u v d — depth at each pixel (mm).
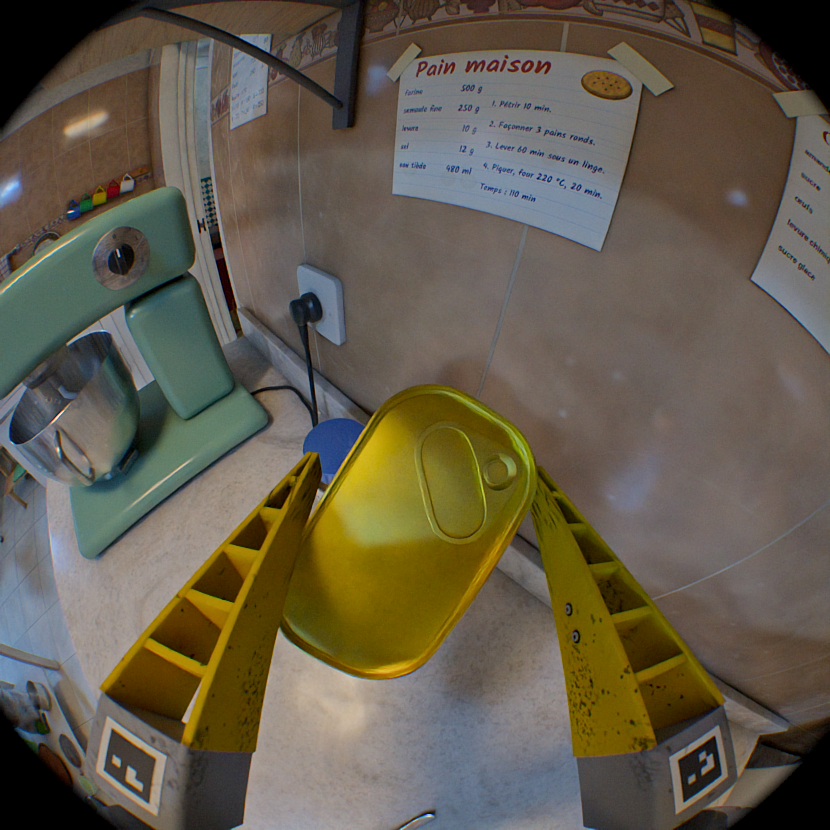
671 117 52
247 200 323
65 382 262
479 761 177
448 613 86
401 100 123
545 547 81
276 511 71
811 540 70
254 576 52
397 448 91
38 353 139
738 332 86
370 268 241
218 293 1263
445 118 119
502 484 94
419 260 202
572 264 134
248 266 437
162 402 403
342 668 77
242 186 312
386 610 84
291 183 242
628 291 120
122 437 273
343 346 347
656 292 110
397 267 220
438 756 182
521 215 134
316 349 405
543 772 159
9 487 628
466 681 246
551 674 248
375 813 121
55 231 589
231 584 58
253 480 382
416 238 192
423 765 174
